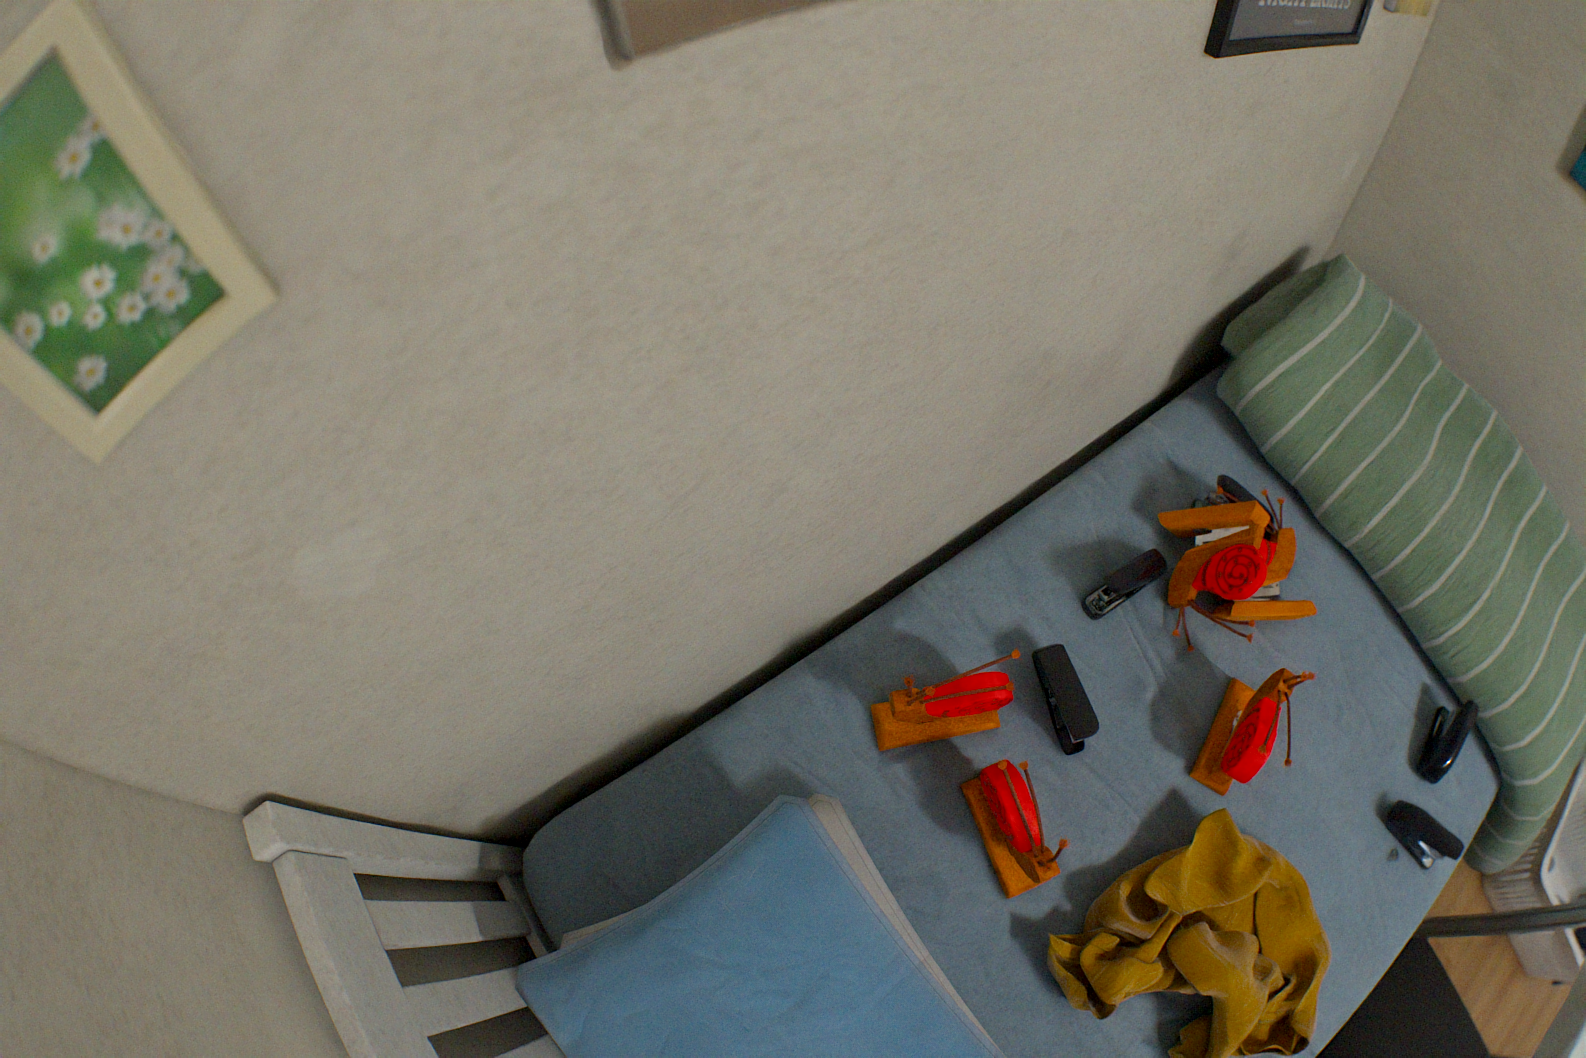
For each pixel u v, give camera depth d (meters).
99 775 0.309
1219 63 0.462
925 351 0.593
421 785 0.647
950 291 0.542
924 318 0.552
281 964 0.398
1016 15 0.331
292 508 0.316
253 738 0.418
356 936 0.466
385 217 0.239
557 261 0.318
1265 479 1.002
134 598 0.264
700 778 0.867
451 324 0.306
